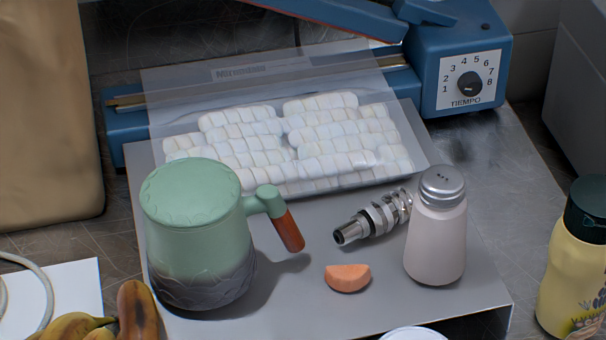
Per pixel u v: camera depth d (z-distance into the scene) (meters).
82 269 0.884
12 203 0.905
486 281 0.835
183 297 0.778
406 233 0.874
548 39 1.298
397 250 0.858
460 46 0.986
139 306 0.734
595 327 0.836
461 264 0.821
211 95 0.977
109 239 0.916
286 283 0.826
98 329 0.760
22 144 0.876
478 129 1.052
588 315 0.816
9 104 0.850
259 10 1.102
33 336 0.794
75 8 0.863
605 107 1.107
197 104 0.974
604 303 0.820
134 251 0.906
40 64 0.806
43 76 0.815
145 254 0.845
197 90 0.978
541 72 1.338
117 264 0.893
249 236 0.791
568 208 0.758
